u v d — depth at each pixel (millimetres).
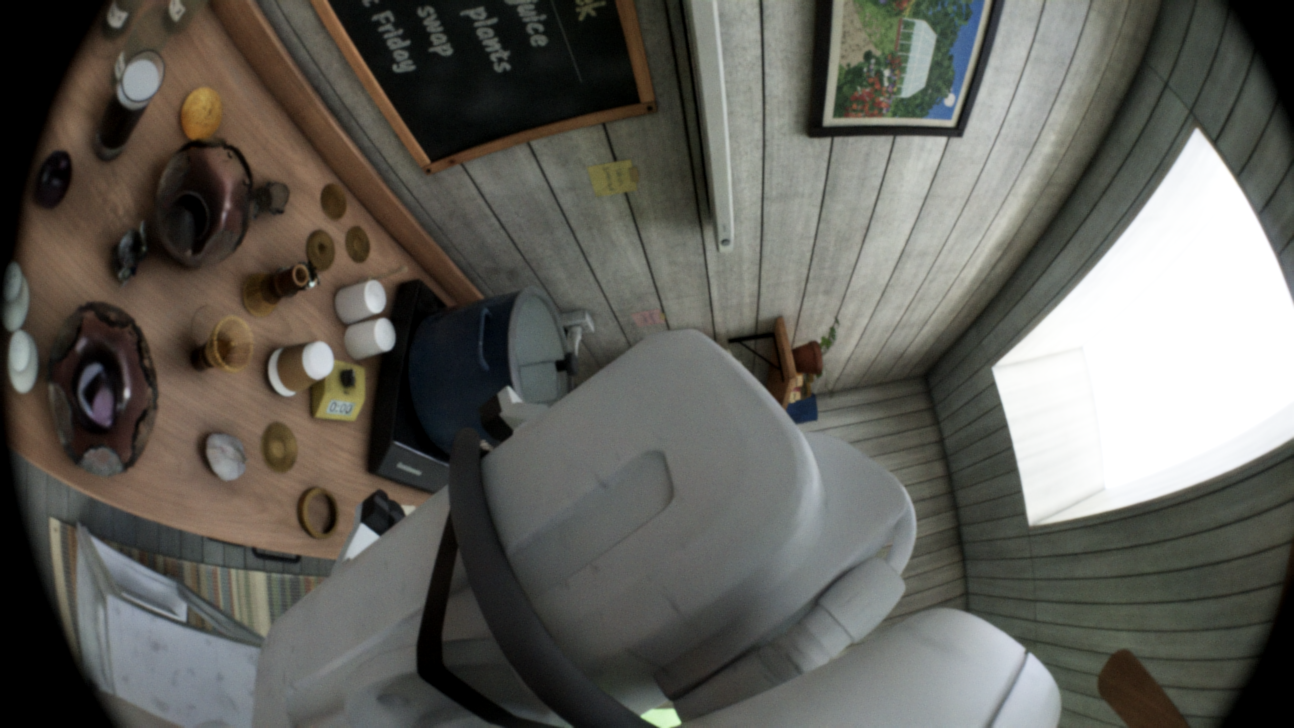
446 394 655
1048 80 461
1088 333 1110
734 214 839
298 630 83
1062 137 576
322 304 534
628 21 446
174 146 212
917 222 874
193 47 179
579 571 72
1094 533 712
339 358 566
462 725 58
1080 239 739
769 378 1600
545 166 678
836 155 700
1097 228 662
